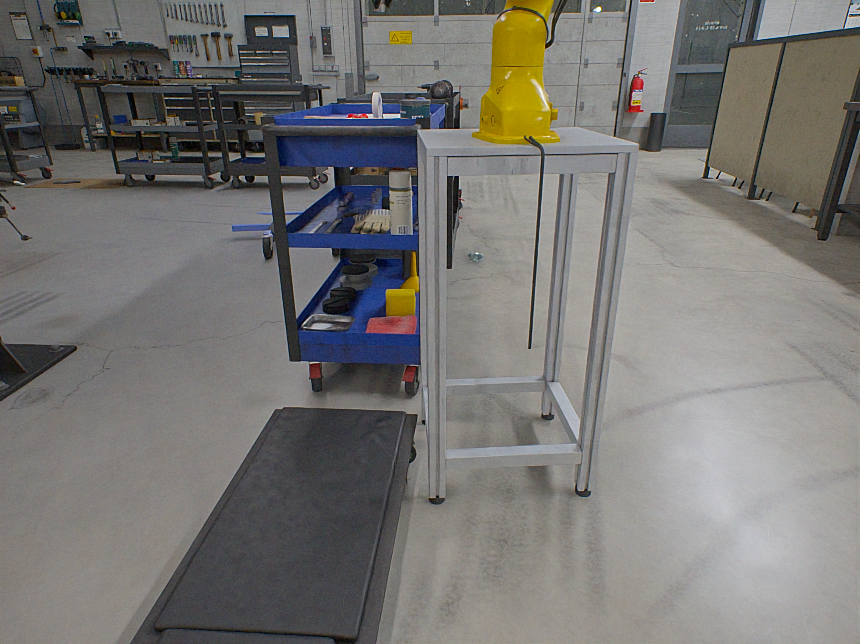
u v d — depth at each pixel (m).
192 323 2.489
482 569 1.246
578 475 1.438
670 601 1.173
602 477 1.526
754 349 2.224
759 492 1.474
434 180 1.119
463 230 3.944
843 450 1.636
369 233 1.808
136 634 1.012
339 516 1.239
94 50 7.965
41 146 8.356
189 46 7.815
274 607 1.032
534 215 4.344
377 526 1.211
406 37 7.532
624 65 7.428
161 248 3.567
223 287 2.909
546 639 1.095
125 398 1.917
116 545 1.323
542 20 1.162
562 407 1.587
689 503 1.435
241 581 1.085
